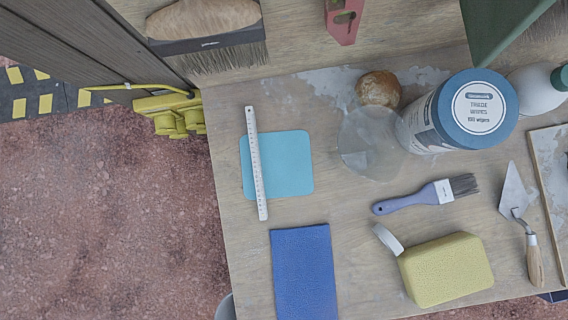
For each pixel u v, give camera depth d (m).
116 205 1.550
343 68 0.704
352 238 0.689
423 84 0.702
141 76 0.701
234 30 0.382
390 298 0.684
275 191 0.690
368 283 0.685
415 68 0.703
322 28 0.503
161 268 1.539
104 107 1.570
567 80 0.454
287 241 0.679
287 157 0.693
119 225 1.546
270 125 0.698
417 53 0.705
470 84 0.484
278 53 0.574
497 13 0.351
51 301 1.533
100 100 1.565
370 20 0.503
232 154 0.696
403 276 0.661
